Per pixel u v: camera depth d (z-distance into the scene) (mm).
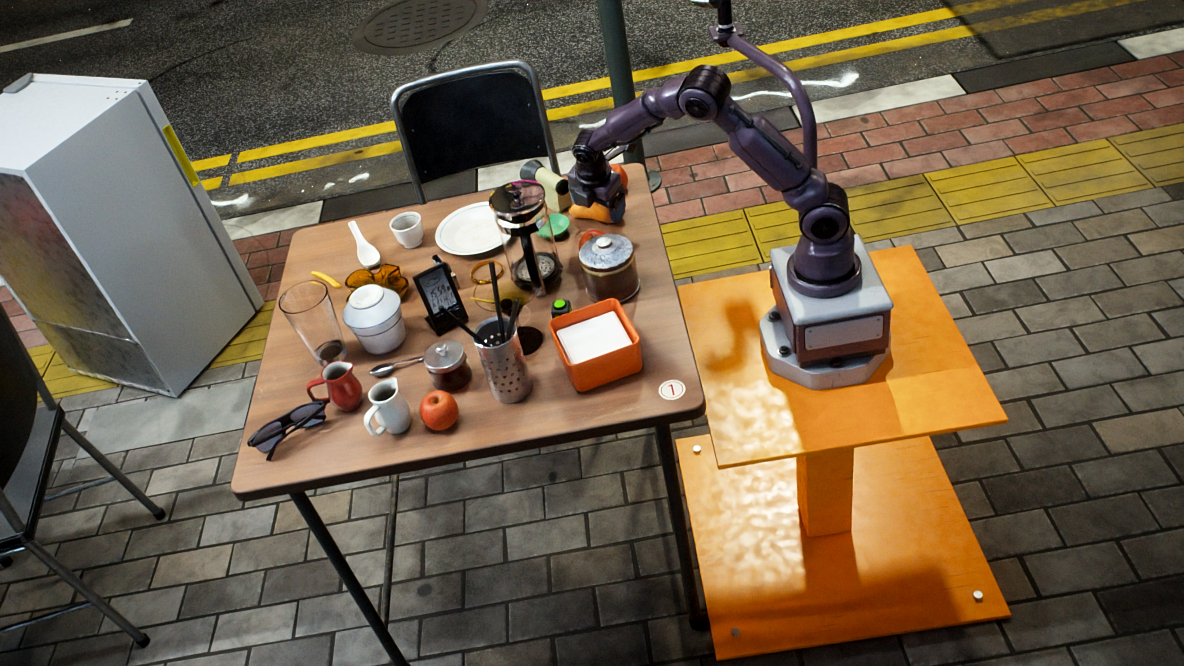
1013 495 2129
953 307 2602
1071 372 2358
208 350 2969
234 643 2204
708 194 3205
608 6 2852
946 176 3042
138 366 2837
